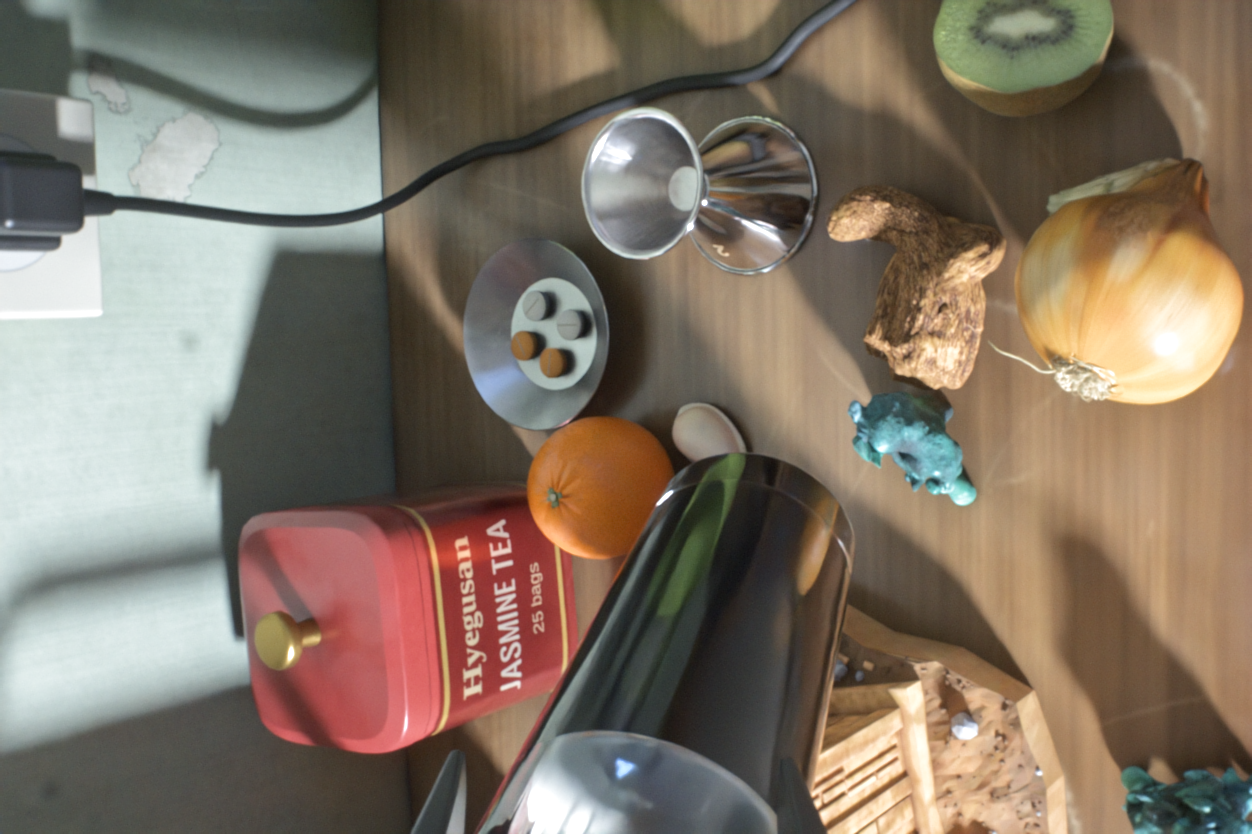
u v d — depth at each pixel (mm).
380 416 683
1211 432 454
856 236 504
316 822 654
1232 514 453
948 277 477
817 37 528
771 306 551
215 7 594
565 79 603
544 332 618
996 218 492
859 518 535
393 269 676
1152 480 467
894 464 525
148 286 571
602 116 592
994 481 501
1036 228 484
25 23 521
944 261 479
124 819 567
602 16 588
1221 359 418
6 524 521
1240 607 453
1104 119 467
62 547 541
